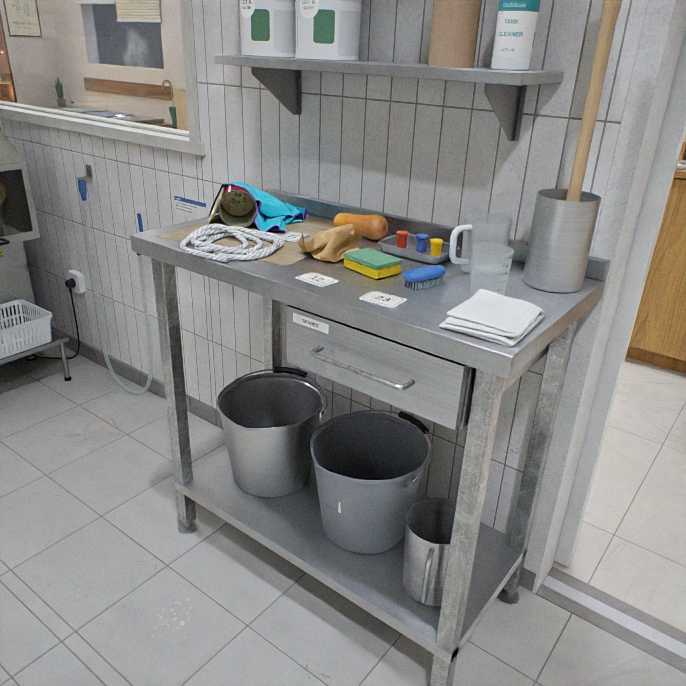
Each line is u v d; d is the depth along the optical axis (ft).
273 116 5.332
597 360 4.509
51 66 24.950
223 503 5.342
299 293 3.713
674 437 7.550
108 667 4.534
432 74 3.652
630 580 5.466
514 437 4.908
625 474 6.845
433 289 3.774
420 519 4.604
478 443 3.391
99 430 7.241
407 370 3.402
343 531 4.784
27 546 5.570
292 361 3.954
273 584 5.277
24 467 6.578
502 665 4.663
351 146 4.946
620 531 6.023
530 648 4.805
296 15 4.224
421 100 4.453
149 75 22.194
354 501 4.561
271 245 4.458
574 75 3.791
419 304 3.544
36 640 4.715
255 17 4.408
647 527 6.089
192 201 6.341
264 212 4.796
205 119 5.844
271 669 4.564
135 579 5.274
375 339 3.469
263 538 5.013
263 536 5.008
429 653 4.732
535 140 4.058
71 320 8.784
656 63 3.503
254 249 4.267
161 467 6.659
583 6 3.643
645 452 7.240
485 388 3.246
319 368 3.823
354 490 4.500
